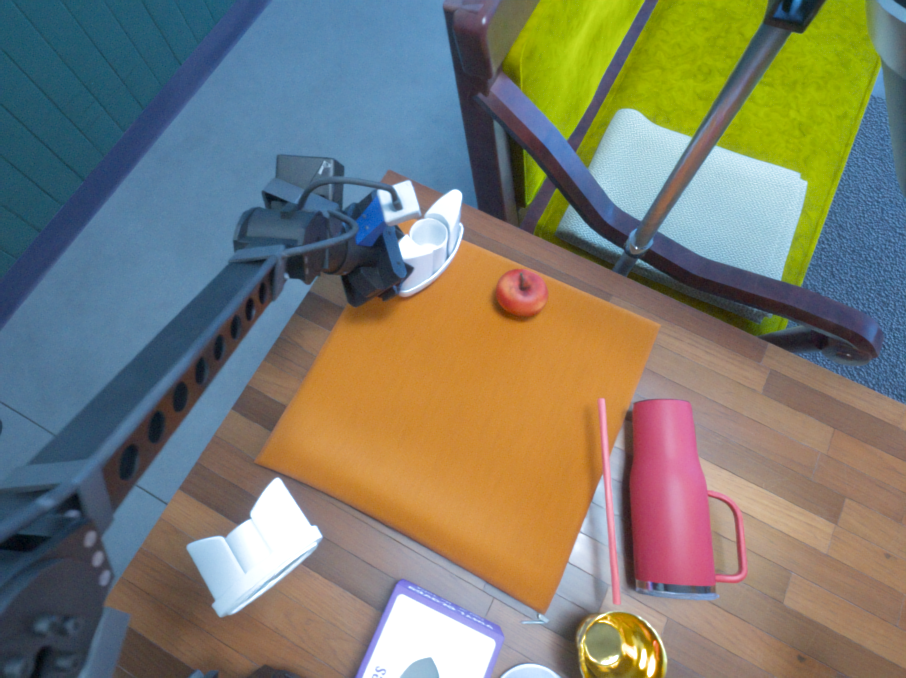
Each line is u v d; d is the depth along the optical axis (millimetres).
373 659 599
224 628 673
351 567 693
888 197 1692
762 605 673
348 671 657
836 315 875
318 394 759
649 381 761
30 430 1517
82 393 1548
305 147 1794
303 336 789
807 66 1316
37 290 1648
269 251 464
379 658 599
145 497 1457
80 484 243
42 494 247
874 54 1353
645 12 1508
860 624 665
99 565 241
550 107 959
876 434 735
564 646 662
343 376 767
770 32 464
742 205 1185
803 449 730
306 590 685
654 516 636
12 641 188
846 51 1338
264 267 428
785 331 997
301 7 1981
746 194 1193
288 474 708
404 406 753
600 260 1192
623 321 786
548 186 1342
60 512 241
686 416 674
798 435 736
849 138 1288
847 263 1625
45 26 1358
